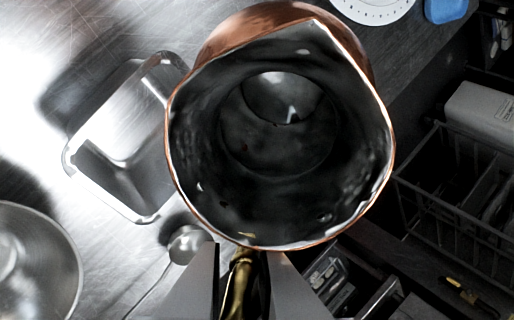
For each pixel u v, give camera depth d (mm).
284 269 162
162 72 499
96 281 618
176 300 140
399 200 2668
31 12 418
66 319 518
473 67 2798
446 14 905
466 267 2568
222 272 789
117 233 609
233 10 577
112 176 538
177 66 450
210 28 567
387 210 2963
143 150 576
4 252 504
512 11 2676
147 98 552
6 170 470
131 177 562
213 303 153
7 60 422
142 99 548
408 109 2599
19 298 522
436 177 3091
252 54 149
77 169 426
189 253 692
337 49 132
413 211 3077
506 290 2347
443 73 2708
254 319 2493
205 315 134
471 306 1762
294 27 128
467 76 2956
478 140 2407
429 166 3116
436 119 2622
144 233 640
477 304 1706
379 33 789
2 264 508
